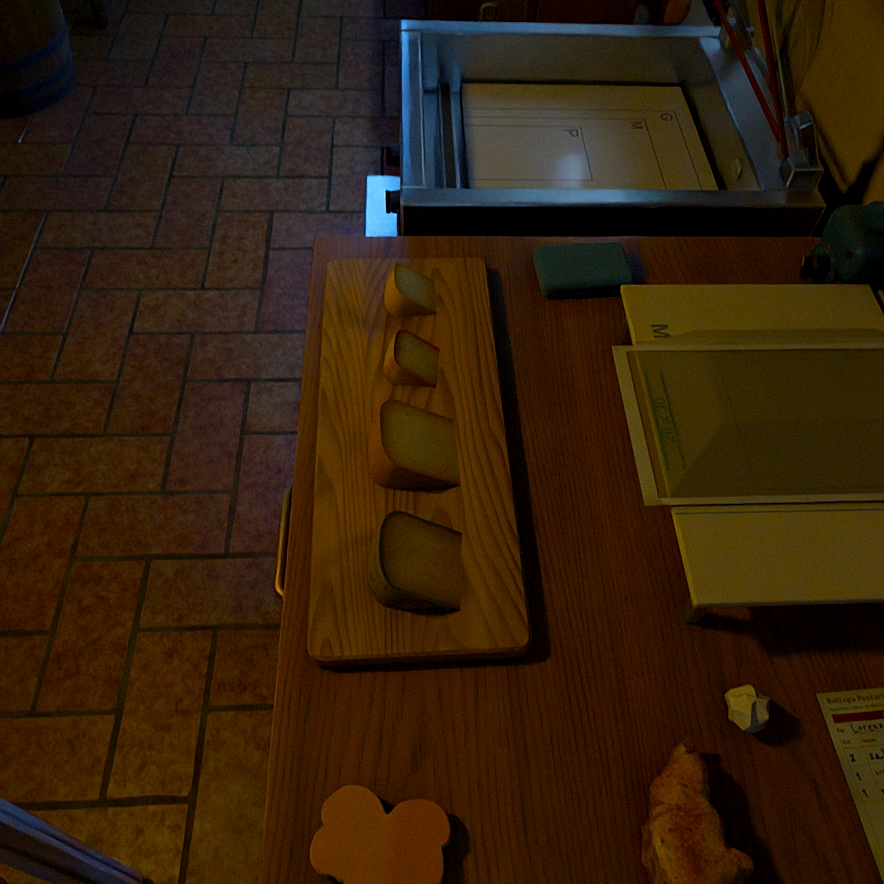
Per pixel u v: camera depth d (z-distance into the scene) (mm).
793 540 616
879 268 776
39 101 2471
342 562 634
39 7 2311
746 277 875
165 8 2892
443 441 698
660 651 623
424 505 668
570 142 1148
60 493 1716
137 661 1512
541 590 648
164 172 2354
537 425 744
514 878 527
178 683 1491
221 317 2030
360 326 782
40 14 2320
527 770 567
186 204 2276
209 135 2467
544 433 739
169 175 2350
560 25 1190
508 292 844
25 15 2280
